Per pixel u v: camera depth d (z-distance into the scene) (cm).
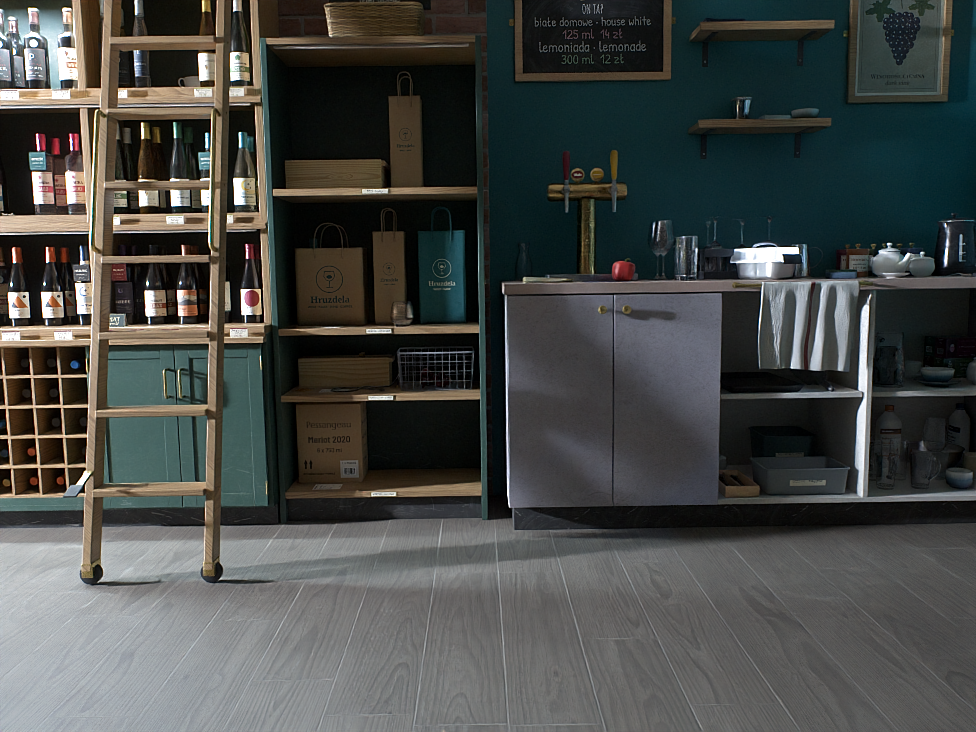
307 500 325.1
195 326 306.3
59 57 309.2
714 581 257.8
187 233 344.1
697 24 336.9
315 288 328.5
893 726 176.0
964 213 346.4
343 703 188.4
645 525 310.7
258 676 201.5
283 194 308.6
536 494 301.9
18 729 179.6
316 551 290.3
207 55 308.9
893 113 341.5
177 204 314.4
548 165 343.1
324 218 343.9
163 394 308.8
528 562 276.6
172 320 331.6
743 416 354.4
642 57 337.4
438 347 344.0
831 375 330.1
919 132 342.5
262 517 321.7
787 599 243.2
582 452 300.2
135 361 307.7
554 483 301.4
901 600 241.3
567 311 294.2
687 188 344.5
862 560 274.1
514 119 340.8
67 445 314.5
